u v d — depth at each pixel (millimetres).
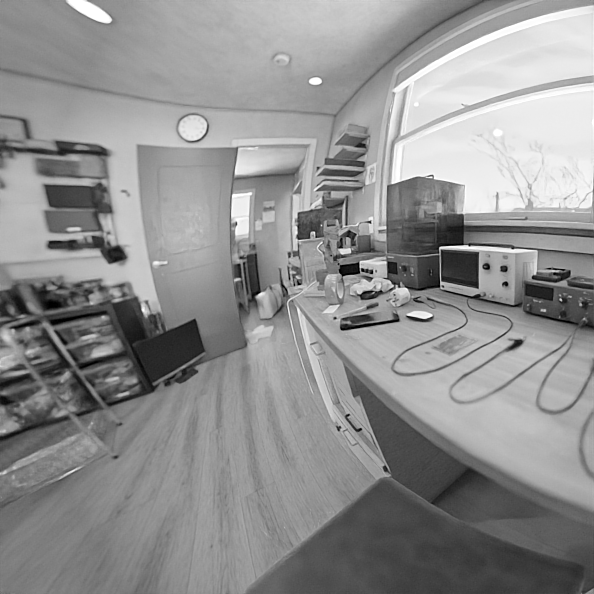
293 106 1116
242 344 1254
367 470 755
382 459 562
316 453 725
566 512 169
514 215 935
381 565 182
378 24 646
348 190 1488
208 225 745
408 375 328
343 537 202
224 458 343
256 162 1795
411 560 213
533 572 230
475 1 663
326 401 921
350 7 400
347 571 140
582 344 474
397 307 625
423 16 710
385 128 1183
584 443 231
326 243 628
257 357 1235
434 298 694
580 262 808
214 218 793
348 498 584
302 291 671
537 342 475
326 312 534
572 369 382
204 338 800
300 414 912
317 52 629
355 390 453
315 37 485
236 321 1189
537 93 774
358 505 285
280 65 511
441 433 232
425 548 246
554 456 214
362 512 274
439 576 198
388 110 1145
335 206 1747
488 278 700
